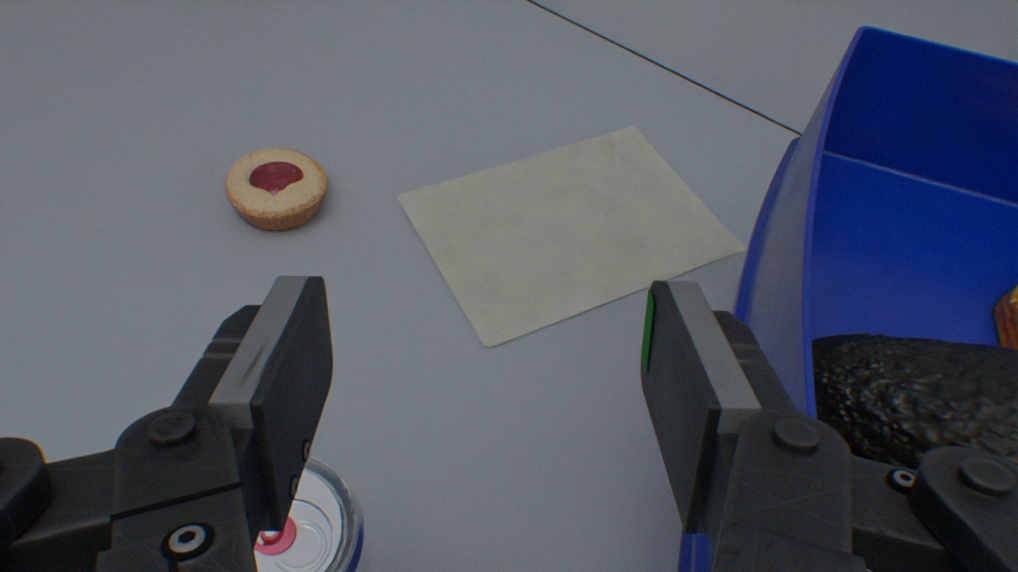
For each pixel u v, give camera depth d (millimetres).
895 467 90
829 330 305
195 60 598
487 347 454
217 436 85
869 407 232
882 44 328
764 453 84
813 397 205
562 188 544
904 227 347
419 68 619
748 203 554
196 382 102
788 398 101
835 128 364
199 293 459
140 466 80
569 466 411
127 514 74
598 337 466
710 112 618
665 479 411
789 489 79
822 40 554
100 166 517
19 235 474
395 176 538
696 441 98
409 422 418
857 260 331
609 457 416
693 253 515
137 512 74
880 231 344
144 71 583
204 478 79
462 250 498
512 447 415
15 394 408
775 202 327
